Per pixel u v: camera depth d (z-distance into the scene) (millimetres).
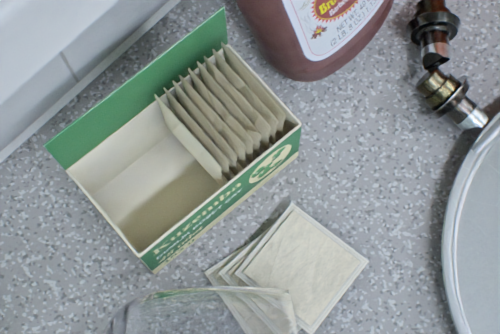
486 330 590
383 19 618
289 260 590
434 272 604
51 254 614
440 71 611
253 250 599
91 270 610
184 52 532
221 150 548
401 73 644
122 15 616
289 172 626
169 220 617
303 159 628
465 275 600
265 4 543
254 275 588
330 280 586
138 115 561
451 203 597
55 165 631
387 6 614
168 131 627
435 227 613
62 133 502
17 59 138
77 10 141
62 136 505
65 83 627
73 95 644
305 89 642
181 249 603
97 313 602
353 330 595
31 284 608
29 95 598
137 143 601
